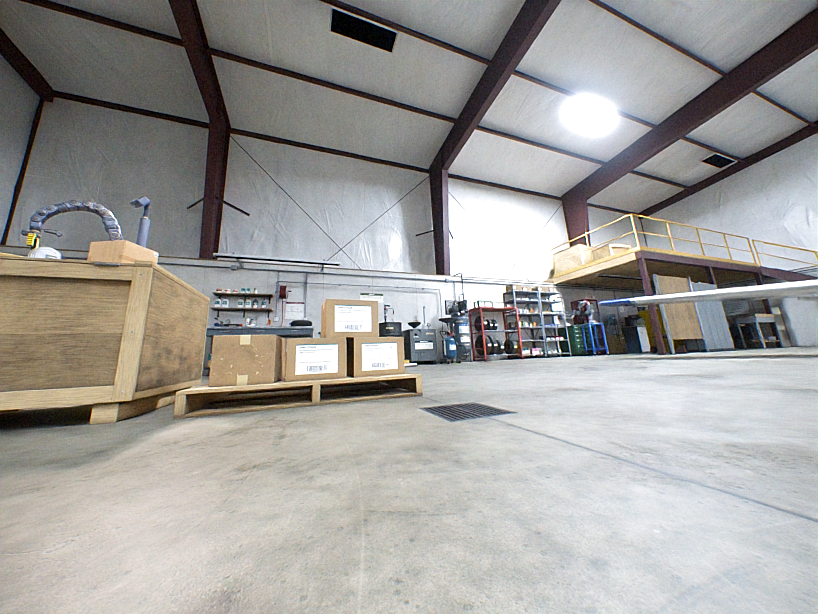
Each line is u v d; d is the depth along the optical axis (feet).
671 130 26.135
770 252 30.936
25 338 3.796
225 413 4.198
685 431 2.462
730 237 33.924
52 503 1.623
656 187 36.829
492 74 20.610
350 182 27.300
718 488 1.478
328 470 1.933
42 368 3.791
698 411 3.163
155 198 21.331
